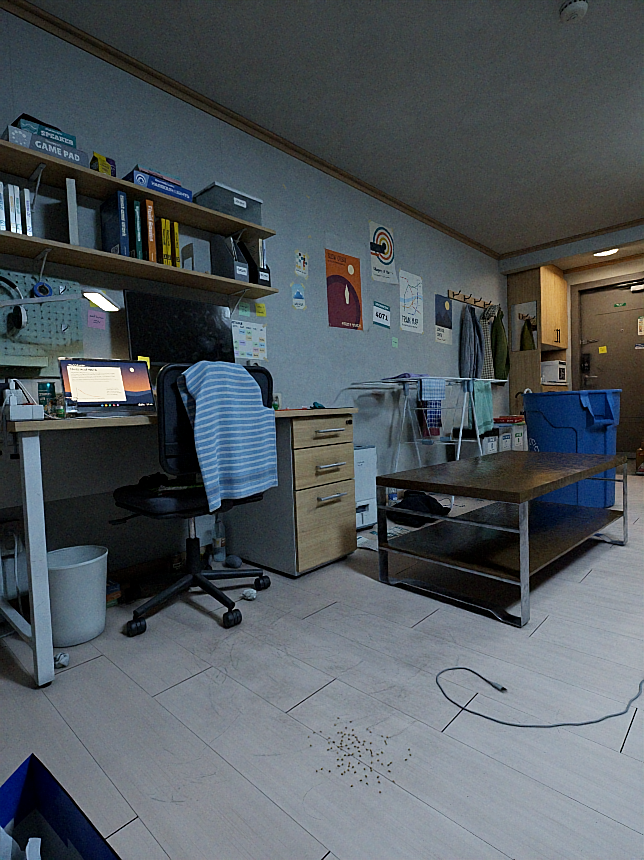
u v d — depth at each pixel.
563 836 0.771
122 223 1.822
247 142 2.512
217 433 1.505
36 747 1.026
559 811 0.818
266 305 2.613
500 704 1.112
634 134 2.740
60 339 1.825
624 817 0.802
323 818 0.822
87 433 1.844
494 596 1.728
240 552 2.227
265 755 0.977
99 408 1.619
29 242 1.599
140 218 1.936
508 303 5.131
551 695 1.139
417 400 3.783
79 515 1.893
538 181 3.285
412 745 0.990
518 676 1.222
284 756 0.972
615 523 2.659
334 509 2.108
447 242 4.142
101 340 1.954
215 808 0.851
